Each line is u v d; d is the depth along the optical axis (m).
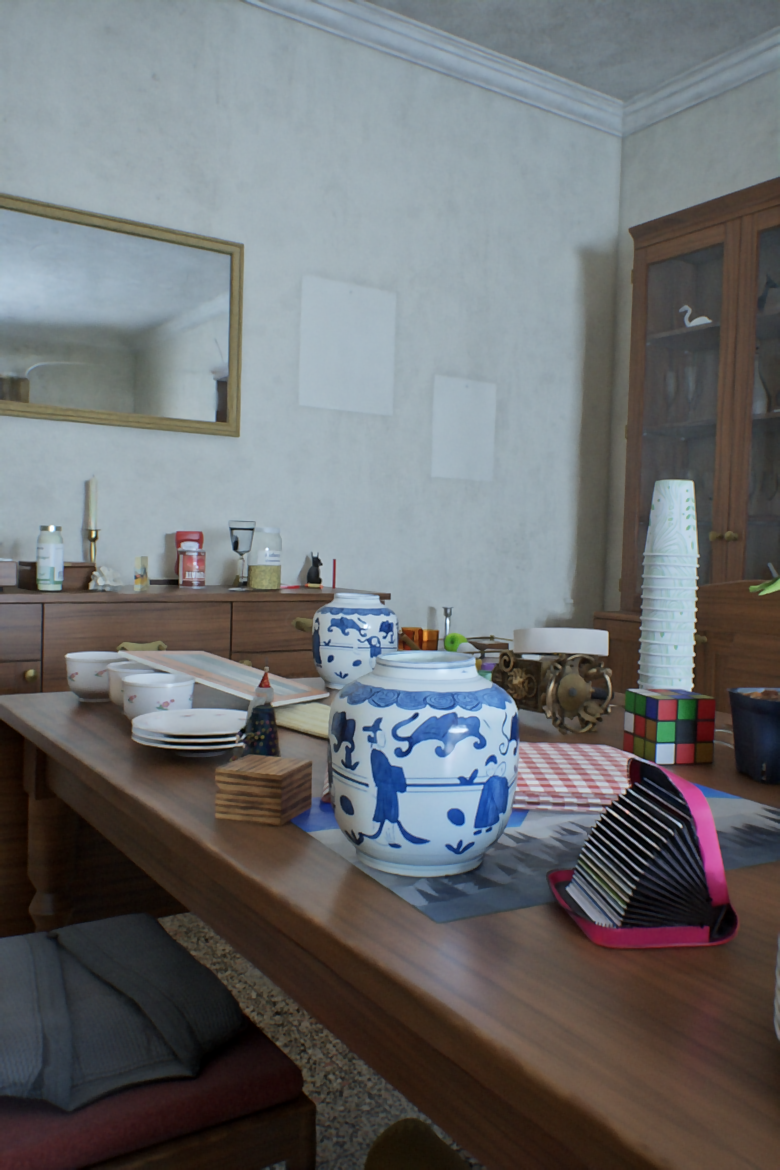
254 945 0.779
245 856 0.708
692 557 1.412
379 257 3.348
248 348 3.099
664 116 3.746
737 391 3.092
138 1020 1.011
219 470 3.066
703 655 3.042
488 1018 0.474
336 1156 1.579
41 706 1.308
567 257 3.818
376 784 0.654
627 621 3.317
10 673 2.325
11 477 2.727
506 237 3.647
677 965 0.542
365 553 3.378
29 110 2.704
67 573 2.541
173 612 2.540
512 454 3.716
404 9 3.208
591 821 0.825
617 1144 0.385
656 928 0.565
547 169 3.739
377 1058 0.626
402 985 0.514
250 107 3.061
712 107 3.573
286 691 1.330
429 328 3.477
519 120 3.652
